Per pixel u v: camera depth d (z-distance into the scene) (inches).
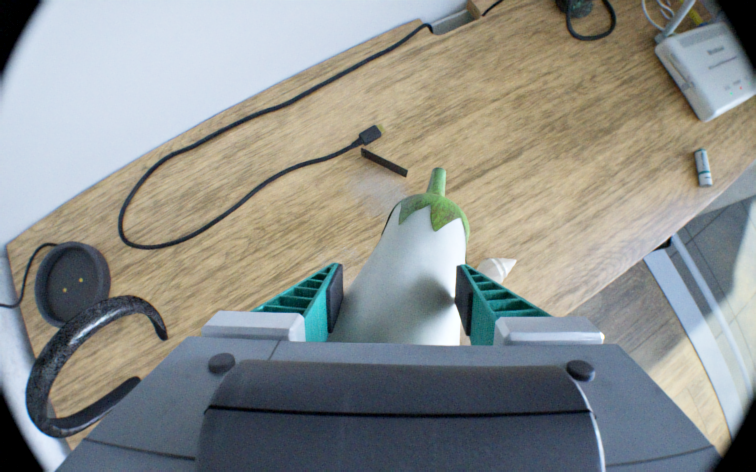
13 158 11.44
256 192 15.38
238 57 14.12
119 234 14.78
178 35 11.69
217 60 13.66
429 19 18.39
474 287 5.47
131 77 12.03
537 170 15.95
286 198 15.46
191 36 12.03
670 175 16.08
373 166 15.85
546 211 15.54
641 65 17.46
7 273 15.02
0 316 13.38
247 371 2.25
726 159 16.39
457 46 17.34
